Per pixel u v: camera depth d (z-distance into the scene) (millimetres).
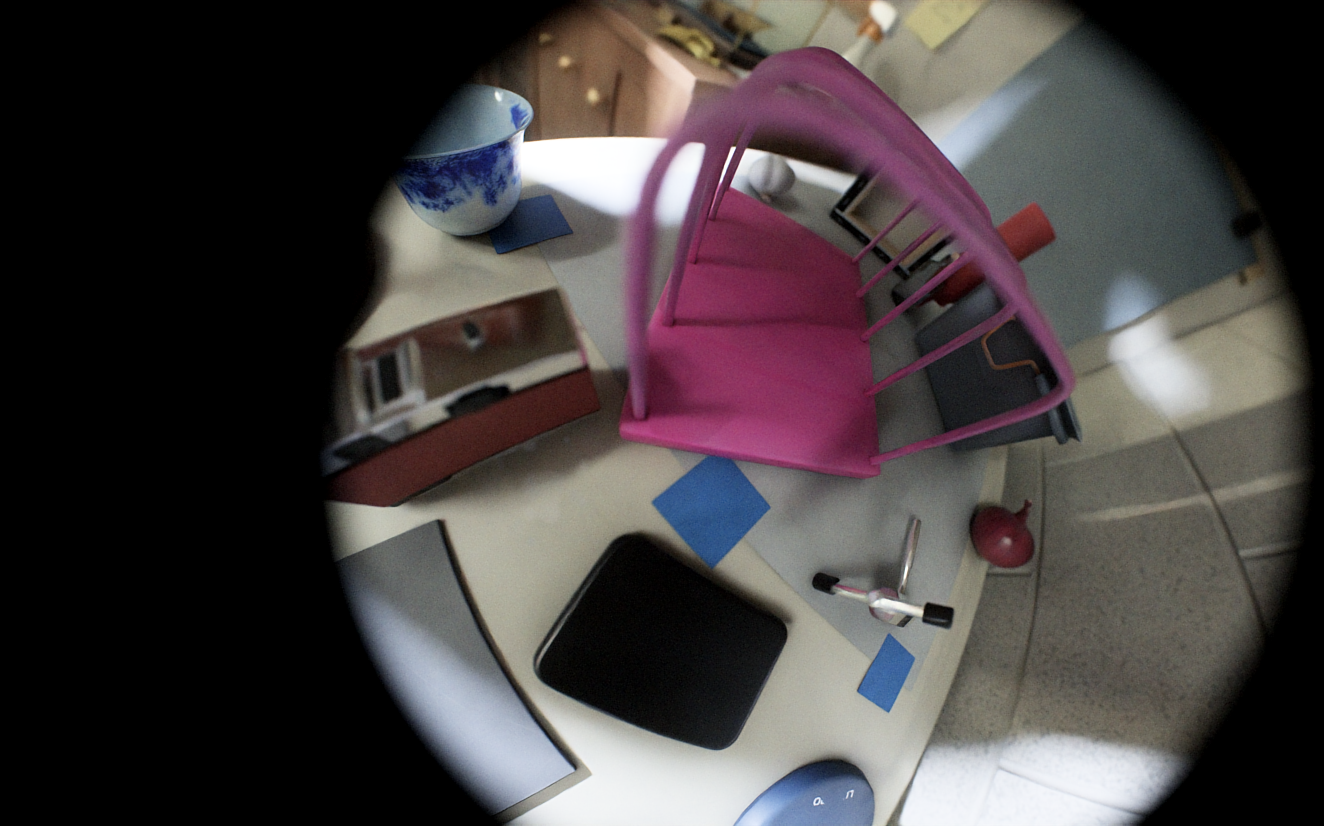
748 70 278
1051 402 98
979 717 176
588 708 76
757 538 152
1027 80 231
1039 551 284
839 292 242
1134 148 204
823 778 108
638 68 201
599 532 107
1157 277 285
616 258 142
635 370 78
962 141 353
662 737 88
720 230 178
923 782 150
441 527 63
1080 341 432
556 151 125
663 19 187
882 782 137
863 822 103
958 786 133
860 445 198
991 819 98
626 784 69
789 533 164
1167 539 169
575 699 70
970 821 105
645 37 159
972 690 202
